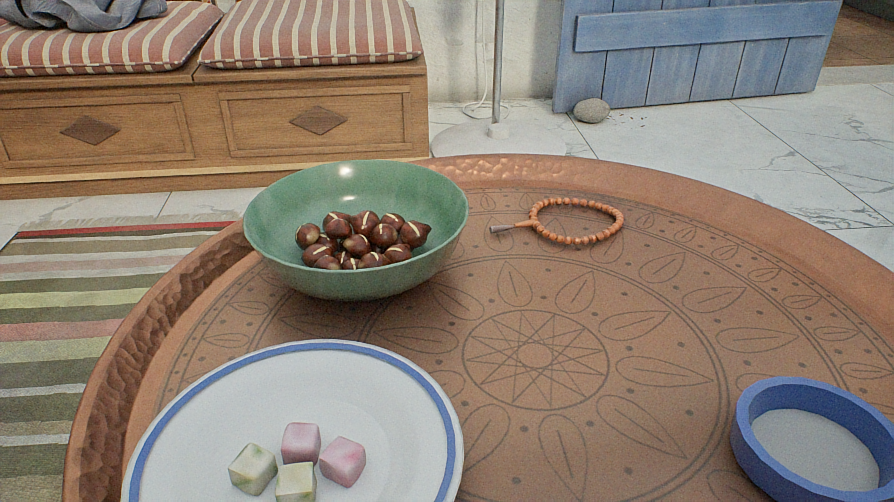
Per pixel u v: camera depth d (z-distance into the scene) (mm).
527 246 697
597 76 2097
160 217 1600
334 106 1608
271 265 567
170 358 553
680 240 704
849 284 627
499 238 711
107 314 1277
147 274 1392
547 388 519
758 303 610
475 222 740
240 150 1642
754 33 2102
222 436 471
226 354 557
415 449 451
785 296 618
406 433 466
